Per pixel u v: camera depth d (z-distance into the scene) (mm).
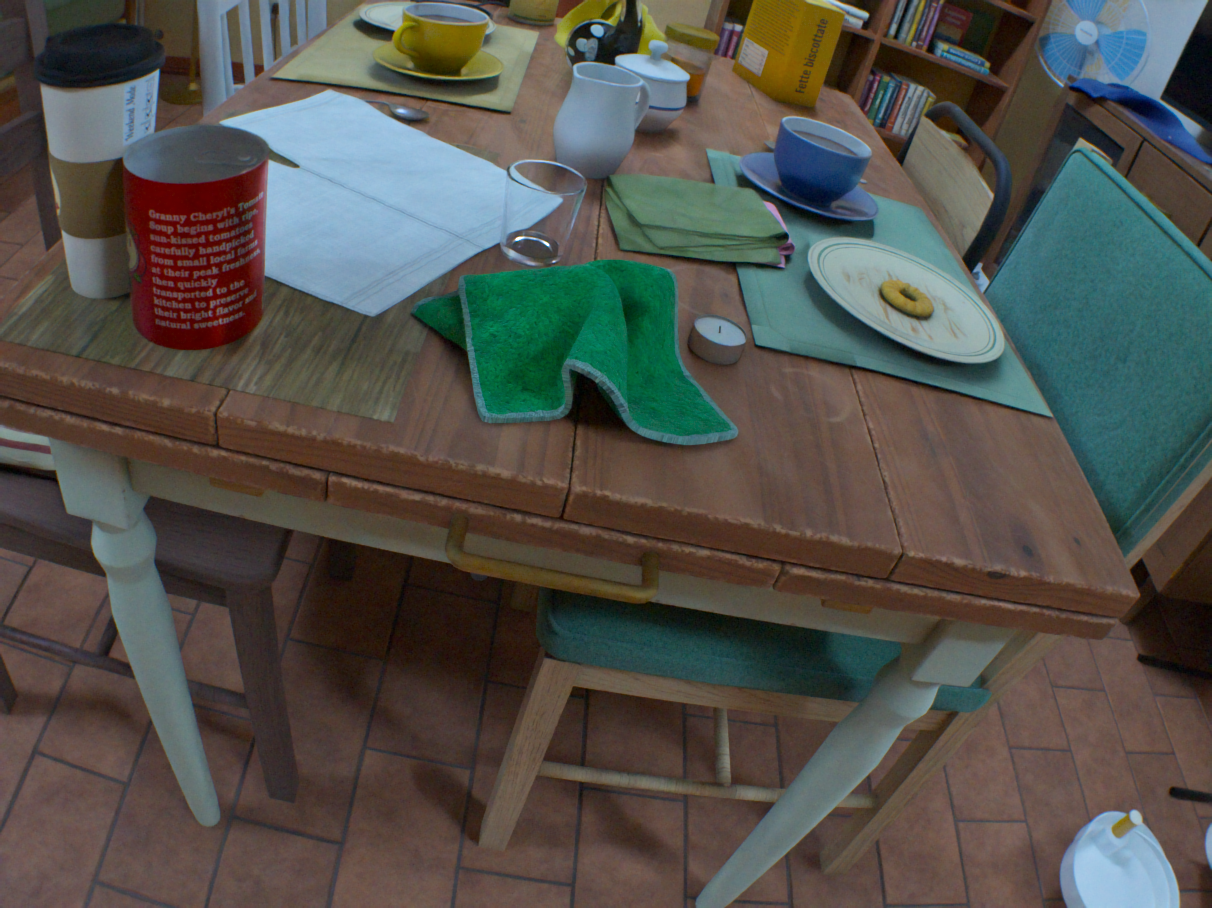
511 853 1036
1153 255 676
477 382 502
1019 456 601
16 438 737
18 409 445
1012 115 2759
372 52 893
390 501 476
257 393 462
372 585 1312
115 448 461
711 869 1076
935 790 1241
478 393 500
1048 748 1348
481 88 912
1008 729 1364
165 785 970
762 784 1197
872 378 630
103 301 491
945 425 606
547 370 509
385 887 957
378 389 488
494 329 516
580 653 740
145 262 437
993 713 1387
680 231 710
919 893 1093
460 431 479
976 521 528
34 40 742
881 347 660
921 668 627
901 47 2390
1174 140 1750
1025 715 1396
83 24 2100
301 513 565
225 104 767
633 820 1111
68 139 411
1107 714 1434
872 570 499
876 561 494
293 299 537
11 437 736
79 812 898
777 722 1290
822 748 770
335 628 1234
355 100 805
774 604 601
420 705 1173
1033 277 860
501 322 518
